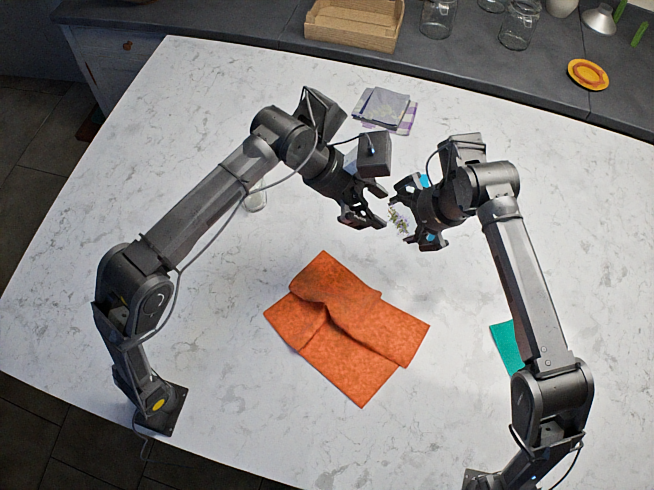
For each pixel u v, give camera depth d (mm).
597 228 1068
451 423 866
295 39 1376
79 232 1051
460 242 1047
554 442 514
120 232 1052
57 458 1595
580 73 1331
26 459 1583
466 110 1233
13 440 1613
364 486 814
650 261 1028
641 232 1065
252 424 864
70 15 1472
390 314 964
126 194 1100
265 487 1581
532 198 1104
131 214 1074
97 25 1481
